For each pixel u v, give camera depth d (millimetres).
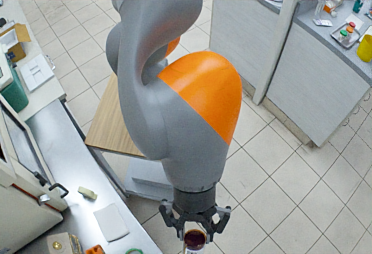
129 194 1660
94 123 1081
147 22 343
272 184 1790
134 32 344
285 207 1700
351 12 1429
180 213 486
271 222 1652
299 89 1674
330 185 1760
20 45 1209
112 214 817
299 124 1869
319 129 1705
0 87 924
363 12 1447
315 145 1933
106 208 828
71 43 2535
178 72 343
